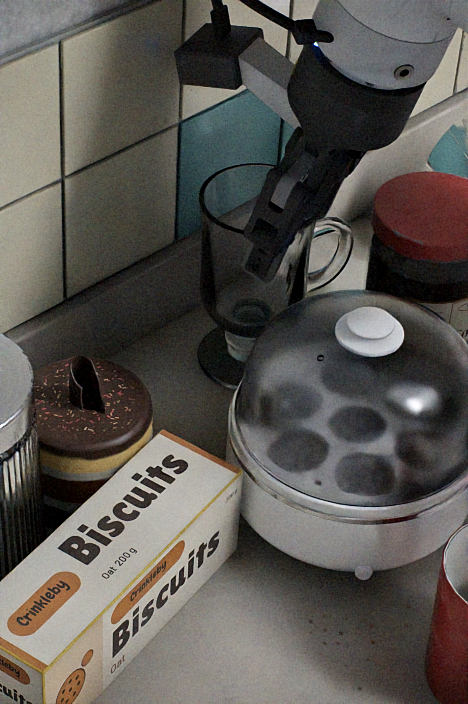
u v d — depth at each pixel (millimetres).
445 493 1002
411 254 1094
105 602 926
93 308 1142
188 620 1010
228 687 974
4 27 971
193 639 999
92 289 1146
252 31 1039
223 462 1013
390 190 1127
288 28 971
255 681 978
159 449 1019
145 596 962
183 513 980
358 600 1029
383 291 1131
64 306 1131
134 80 1063
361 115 977
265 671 984
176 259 1180
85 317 1140
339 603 1026
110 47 1032
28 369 939
